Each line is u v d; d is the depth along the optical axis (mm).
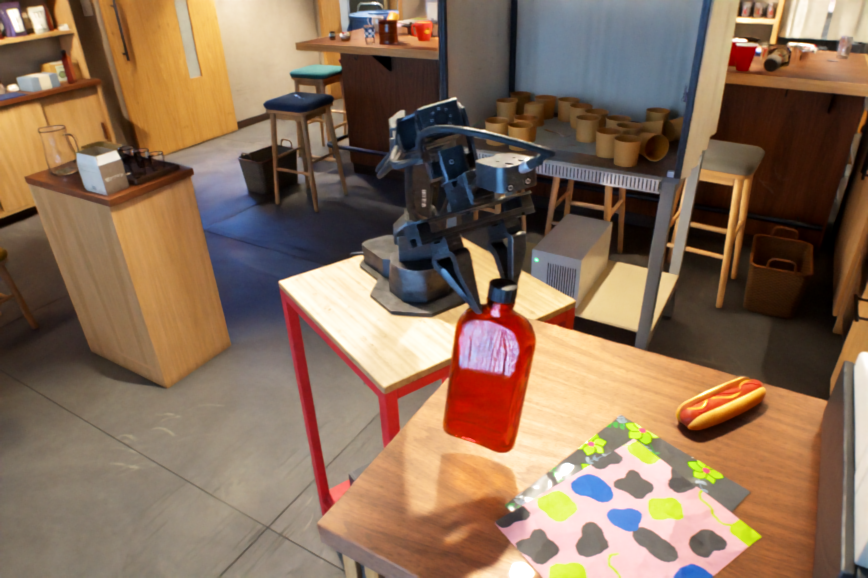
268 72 5842
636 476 728
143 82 4697
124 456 2035
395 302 1240
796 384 2266
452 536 665
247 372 2428
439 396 871
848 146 2809
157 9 4643
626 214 3560
